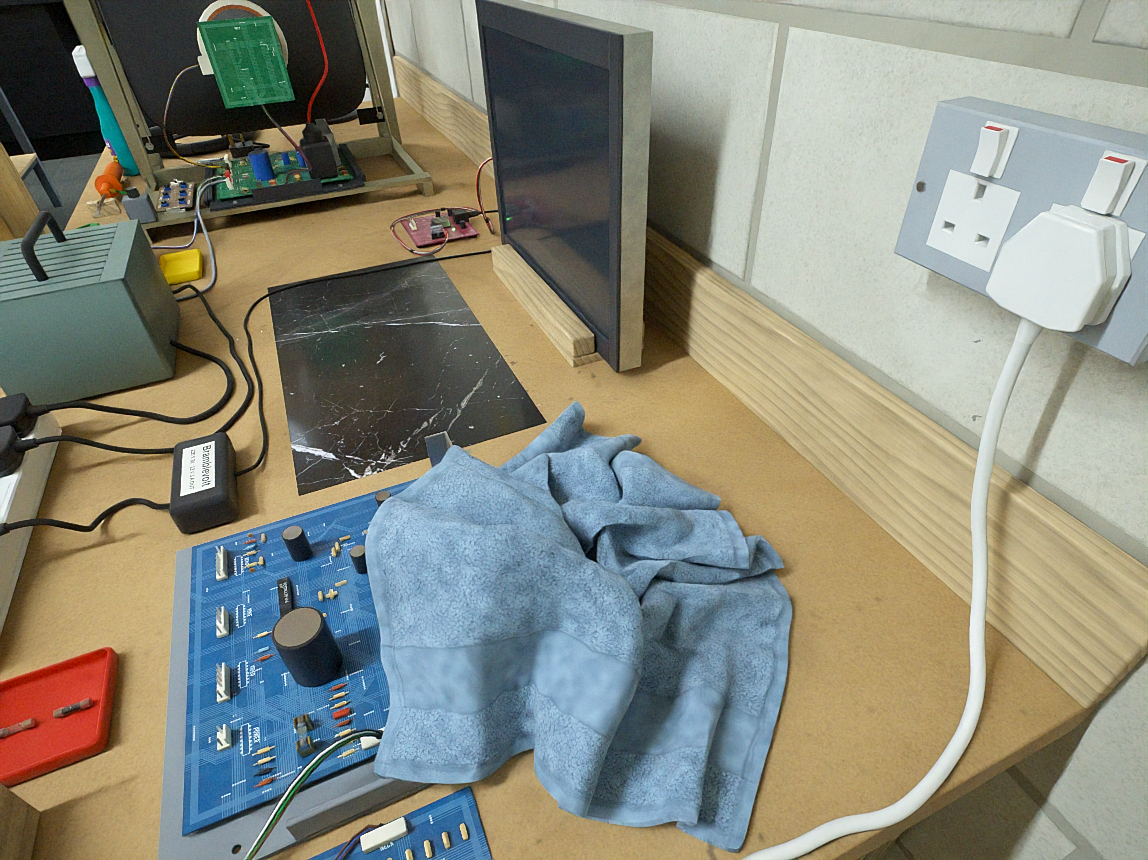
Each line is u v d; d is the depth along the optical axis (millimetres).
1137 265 284
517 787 370
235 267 951
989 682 409
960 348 424
